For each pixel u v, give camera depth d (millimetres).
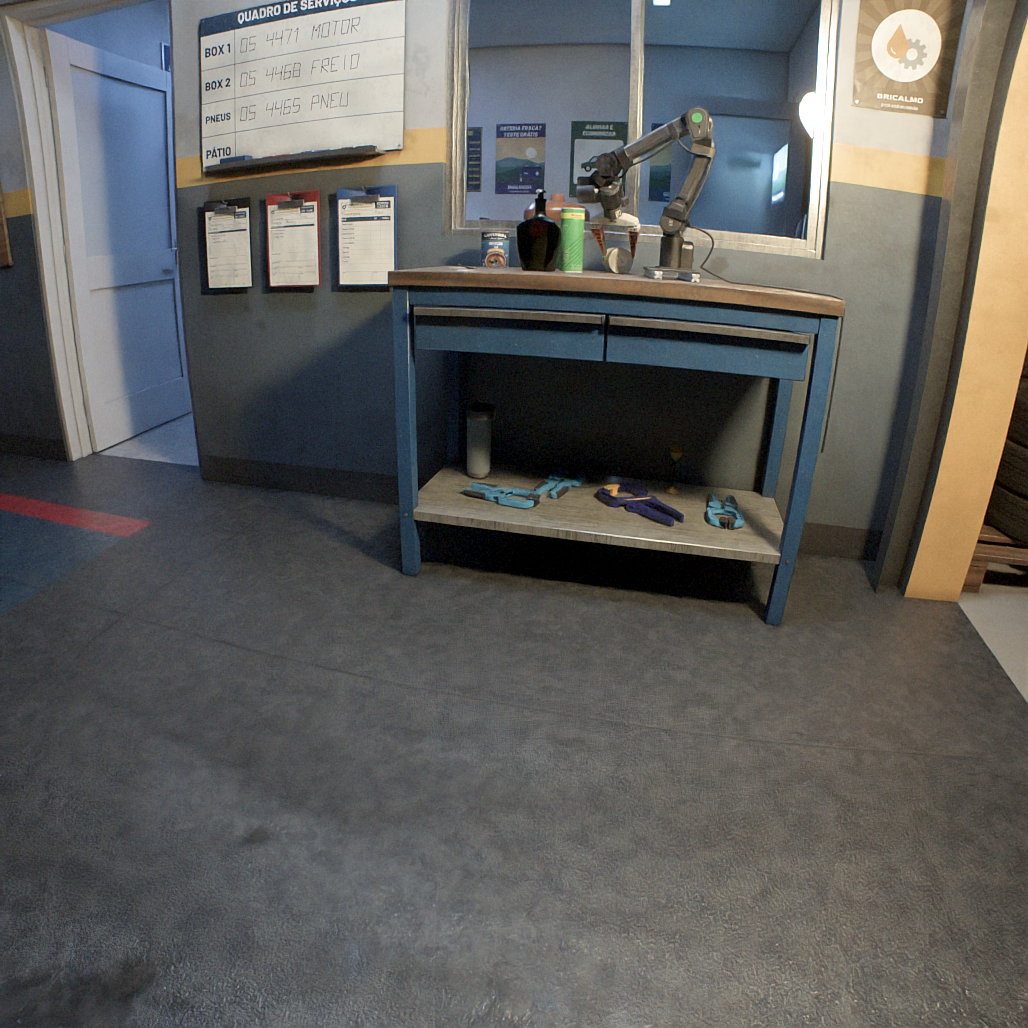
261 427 2487
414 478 1835
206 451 2603
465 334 1628
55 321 2637
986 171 1367
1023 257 1395
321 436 2431
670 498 1987
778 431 1928
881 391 1862
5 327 2682
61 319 2662
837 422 1937
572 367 2098
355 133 1959
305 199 2067
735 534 1744
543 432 2206
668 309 1482
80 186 2573
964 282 1515
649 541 1708
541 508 1890
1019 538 1861
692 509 1907
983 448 1606
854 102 1566
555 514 1851
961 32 1419
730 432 2043
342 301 2208
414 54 1826
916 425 1647
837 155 1641
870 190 1652
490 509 1875
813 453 1509
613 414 2121
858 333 1819
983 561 1794
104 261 2834
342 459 2444
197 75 2004
